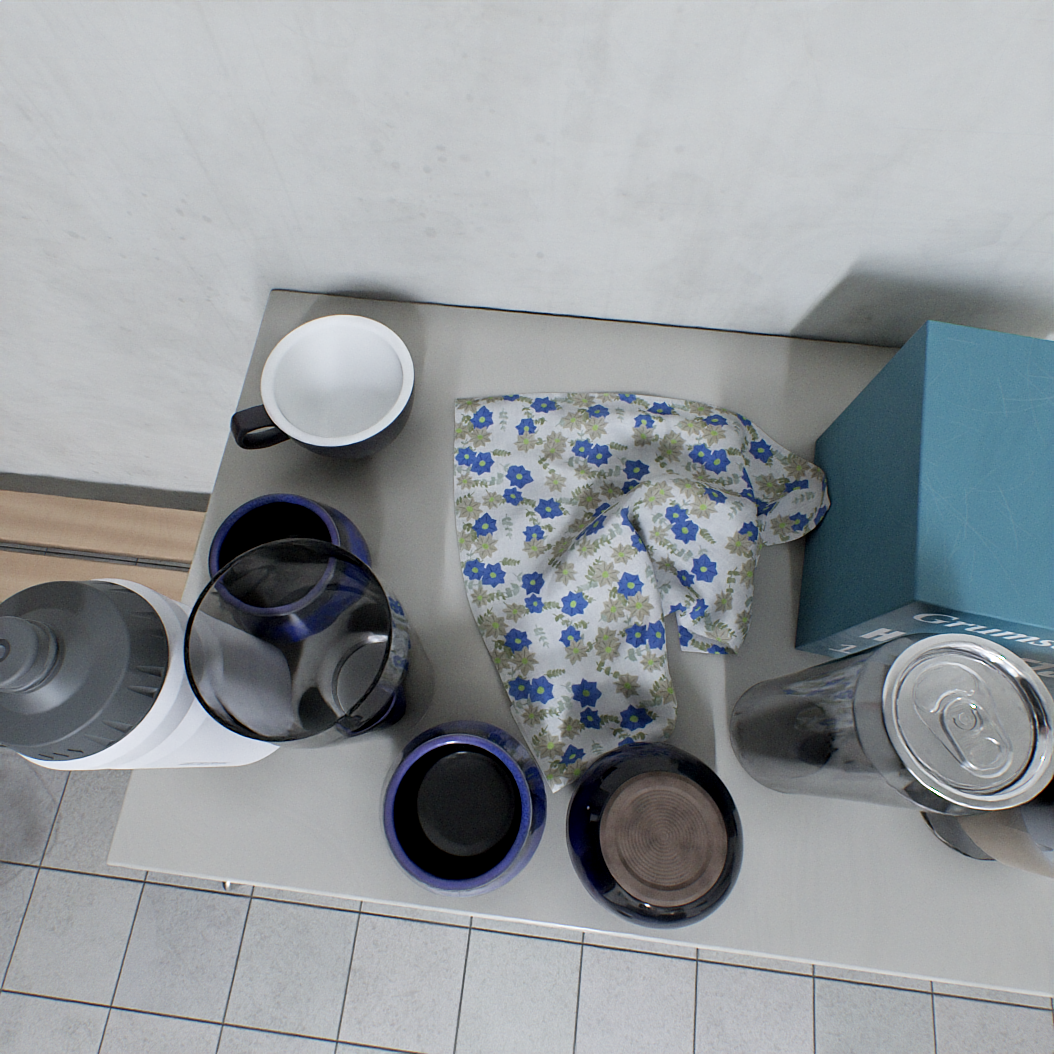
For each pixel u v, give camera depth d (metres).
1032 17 0.272
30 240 0.481
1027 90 0.299
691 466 0.438
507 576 0.419
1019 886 0.360
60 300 0.548
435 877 0.308
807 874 0.364
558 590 0.401
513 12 0.294
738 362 0.467
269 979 1.135
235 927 1.160
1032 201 0.352
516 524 0.430
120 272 0.504
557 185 0.379
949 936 0.353
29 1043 1.110
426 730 0.356
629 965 1.133
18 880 1.189
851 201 0.365
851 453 0.380
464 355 0.472
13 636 0.207
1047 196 0.348
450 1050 1.098
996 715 0.228
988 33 0.279
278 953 1.147
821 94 0.312
